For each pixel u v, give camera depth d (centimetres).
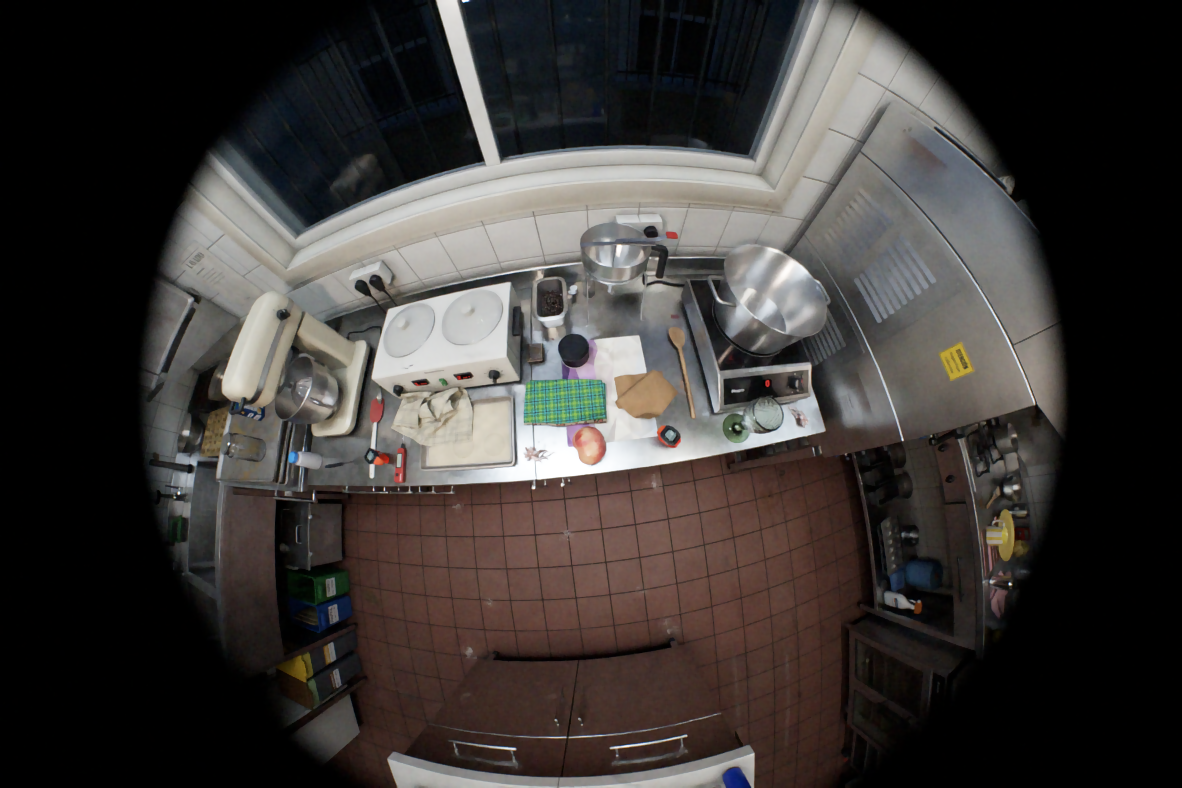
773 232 72.2
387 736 80.6
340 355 67.7
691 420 70.6
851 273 55.3
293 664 61.8
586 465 66.7
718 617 121.7
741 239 75.8
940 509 97.6
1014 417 55.6
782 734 86.0
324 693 65.9
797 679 101.3
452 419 70.0
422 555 132.6
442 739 46.5
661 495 147.6
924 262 33.9
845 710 84.1
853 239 51.2
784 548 133.9
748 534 138.2
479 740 49.4
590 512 144.6
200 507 56.5
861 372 58.2
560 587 129.7
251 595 54.9
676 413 71.3
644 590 129.2
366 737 76.7
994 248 18.6
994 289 20.6
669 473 151.8
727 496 146.7
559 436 69.2
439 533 137.9
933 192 26.4
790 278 63.7
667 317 81.8
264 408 64.4
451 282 77.4
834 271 61.3
